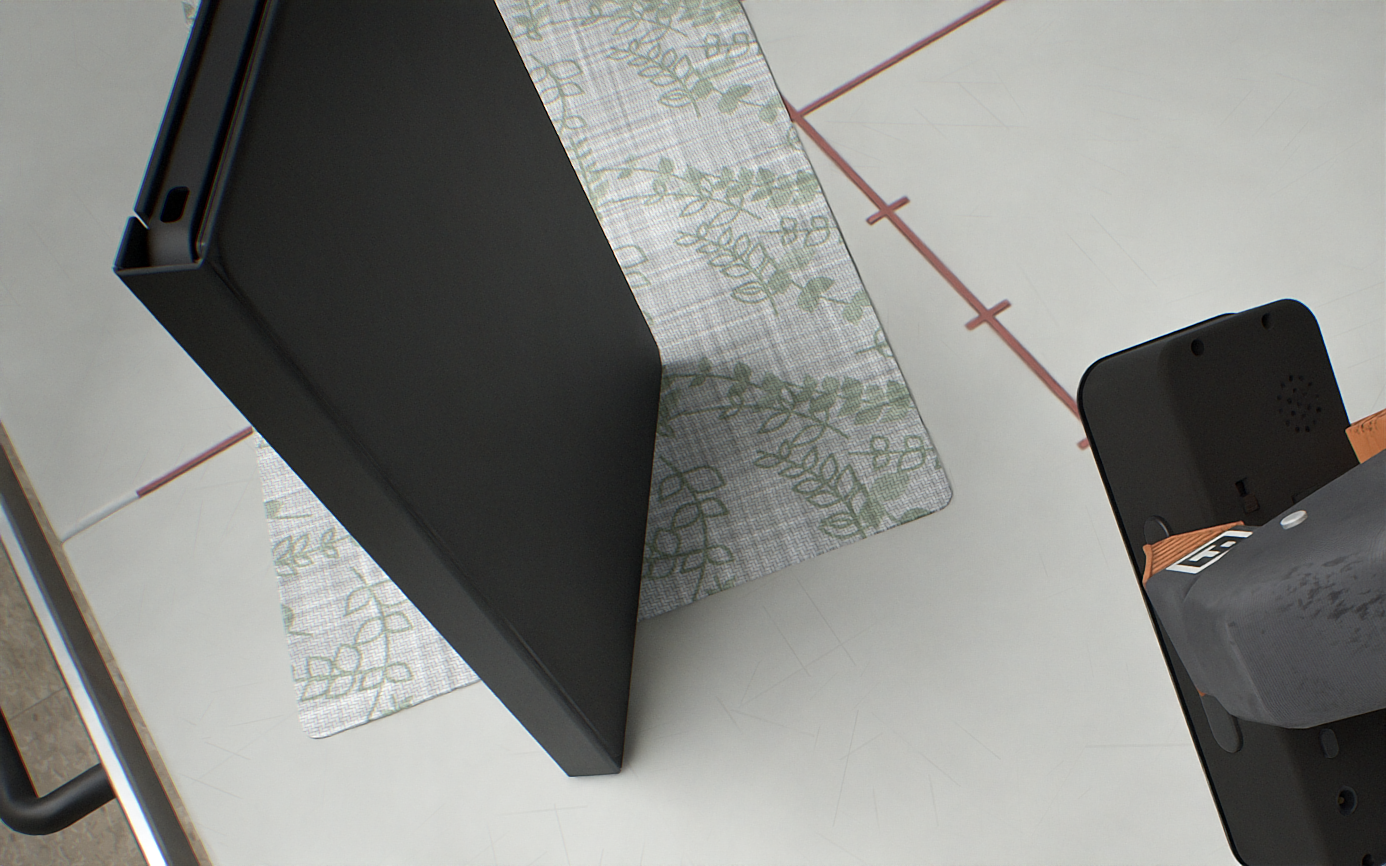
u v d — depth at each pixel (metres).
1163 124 0.636
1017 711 0.519
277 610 0.569
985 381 0.584
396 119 0.384
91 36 0.732
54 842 1.452
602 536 0.515
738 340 0.603
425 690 0.544
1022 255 0.611
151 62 0.719
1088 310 0.595
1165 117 0.638
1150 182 0.622
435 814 0.523
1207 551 0.351
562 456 0.483
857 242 0.623
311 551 0.577
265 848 0.524
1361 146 0.620
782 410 0.585
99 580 0.583
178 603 0.575
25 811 0.552
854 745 0.519
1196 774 0.502
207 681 0.557
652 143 0.658
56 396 0.629
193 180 0.315
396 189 0.381
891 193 0.634
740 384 0.593
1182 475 0.397
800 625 0.543
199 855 1.430
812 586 0.550
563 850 0.512
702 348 0.603
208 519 0.591
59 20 0.740
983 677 0.526
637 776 0.522
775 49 0.680
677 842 0.509
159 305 0.309
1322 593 0.298
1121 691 0.519
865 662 0.534
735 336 0.604
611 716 0.512
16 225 0.678
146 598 0.577
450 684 0.544
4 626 1.574
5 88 0.721
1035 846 0.496
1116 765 0.506
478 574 0.414
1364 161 0.616
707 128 0.659
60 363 0.637
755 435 0.581
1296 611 0.302
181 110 0.325
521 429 0.451
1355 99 0.632
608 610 0.516
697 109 0.665
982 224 0.621
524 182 0.466
